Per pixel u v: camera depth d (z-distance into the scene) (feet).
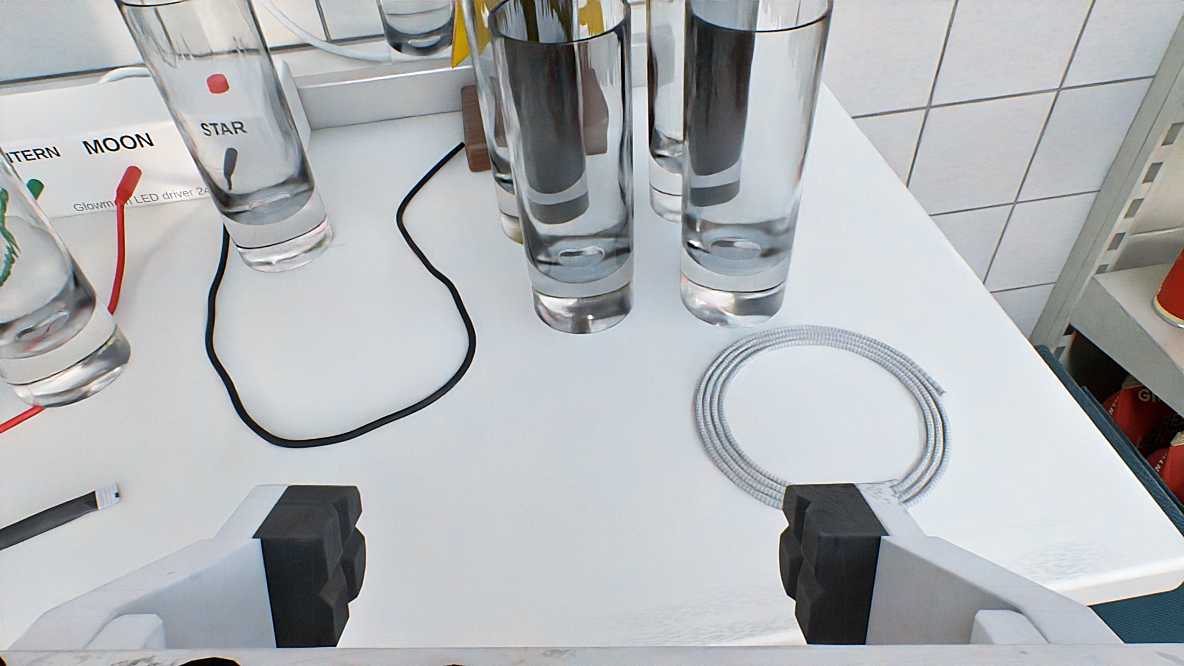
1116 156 3.069
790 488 0.387
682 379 1.285
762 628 0.982
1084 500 1.081
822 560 0.345
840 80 2.654
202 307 1.489
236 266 1.572
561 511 1.121
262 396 1.316
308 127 1.902
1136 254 3.366
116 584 0.300
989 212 3.177
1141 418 3.420
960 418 1.194
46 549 1.129
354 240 1.609
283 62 1.790
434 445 1.219
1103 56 2.747
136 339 1.436
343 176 1.784
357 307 1.461
